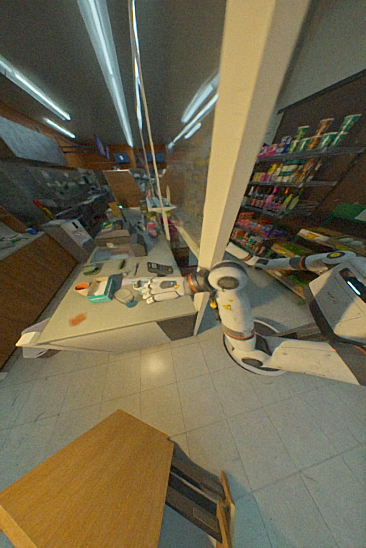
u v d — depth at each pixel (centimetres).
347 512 63.7
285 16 9.7
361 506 64.8
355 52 113.0
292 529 61.1
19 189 214.6
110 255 117.0
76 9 141.0
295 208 189.9
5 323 122.8
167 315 65.1
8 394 102.7
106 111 358.9
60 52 188.0
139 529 36.9
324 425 85.7
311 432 83.5
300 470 73.0
